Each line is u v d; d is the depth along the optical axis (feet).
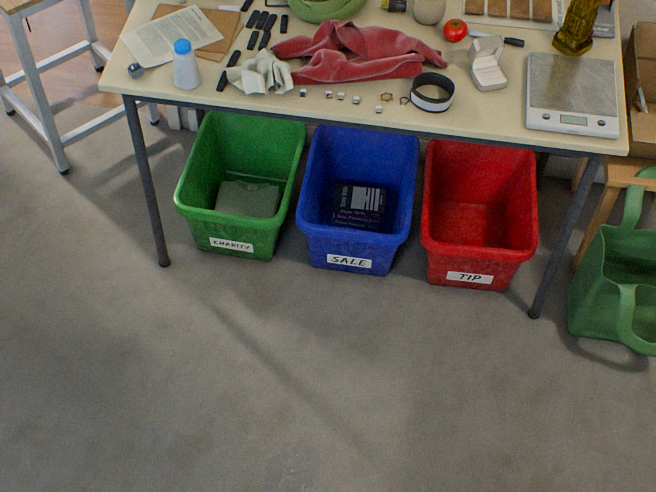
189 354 7.833
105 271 8.367
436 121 6.286
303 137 8.383
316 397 7.602
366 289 8.311
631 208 7.315
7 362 7.742
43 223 8.706
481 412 7.553
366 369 7.783
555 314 8.189
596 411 7.587
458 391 7.671
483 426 7.473
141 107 9.234
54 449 7.255
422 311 8.174
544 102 6.308
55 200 8.891
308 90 6.453
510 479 7.191
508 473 7.222
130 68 6.469
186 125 9.523
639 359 7.915
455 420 7.501
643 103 7.746
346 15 6.892
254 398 7.582
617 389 7.723
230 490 7.075
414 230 8.764
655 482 7.209
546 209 8.973
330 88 6.472
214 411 7.498
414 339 7.985
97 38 9.732
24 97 9.792
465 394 7.655
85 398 7.545
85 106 9.730
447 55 6.728
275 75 6.319
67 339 7.899
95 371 7.707
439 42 6.819
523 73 6.621
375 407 7.557
